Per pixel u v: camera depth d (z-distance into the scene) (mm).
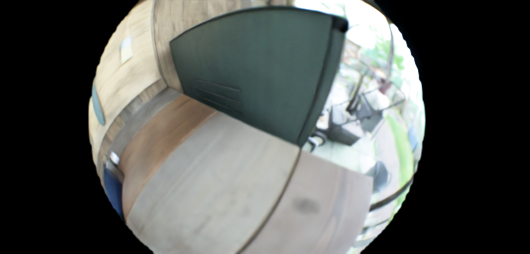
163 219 51
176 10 150
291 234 59
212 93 253
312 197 87
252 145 140
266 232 64
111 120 93
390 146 832
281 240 55
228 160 124
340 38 68
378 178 507
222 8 301
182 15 189
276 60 129
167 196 77
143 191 67
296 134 195
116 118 122
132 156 100
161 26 151
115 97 98
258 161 123
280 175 110
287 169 115
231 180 106
